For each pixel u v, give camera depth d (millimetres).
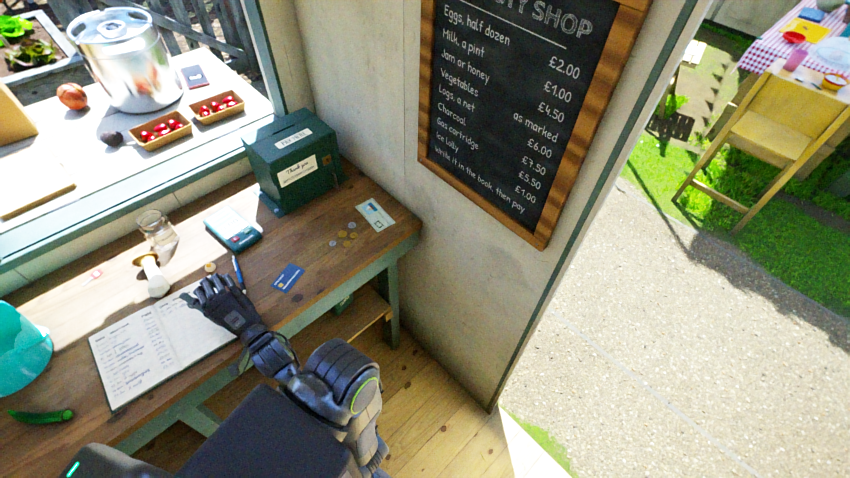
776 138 2246
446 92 883
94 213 1144
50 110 1417
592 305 2161
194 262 1174
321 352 704
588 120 662
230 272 1157
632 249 2400
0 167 1214
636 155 2925
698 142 3040
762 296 2230
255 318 998
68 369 976
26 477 839
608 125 666
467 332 1505
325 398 649
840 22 2666
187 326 1040
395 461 1676
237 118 1424
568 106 684
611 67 590
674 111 3276
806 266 2365
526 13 651
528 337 1206
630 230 2490
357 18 996
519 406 1828
